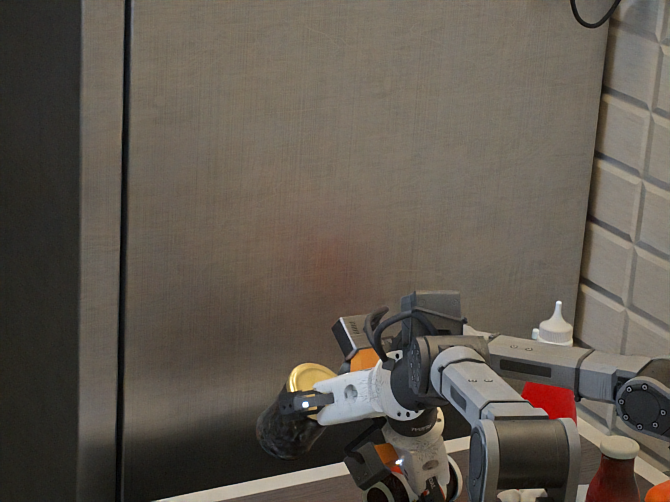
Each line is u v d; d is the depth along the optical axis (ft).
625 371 6.356
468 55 8.043
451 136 8.150
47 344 7.885
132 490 7.947
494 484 4.959
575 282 8.832
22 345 8.176
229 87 7.493
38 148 7.667
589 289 8.947
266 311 7.975
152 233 7.550
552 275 8.741
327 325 8.169
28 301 8.028
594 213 8.833
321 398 6.355
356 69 7.774
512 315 8.701
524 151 8.390
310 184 7.860
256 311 7.948
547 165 8.488
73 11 7.124
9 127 7.950
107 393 7.718
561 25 8.245
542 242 8.637
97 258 7.468
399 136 8.008
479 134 8.225
